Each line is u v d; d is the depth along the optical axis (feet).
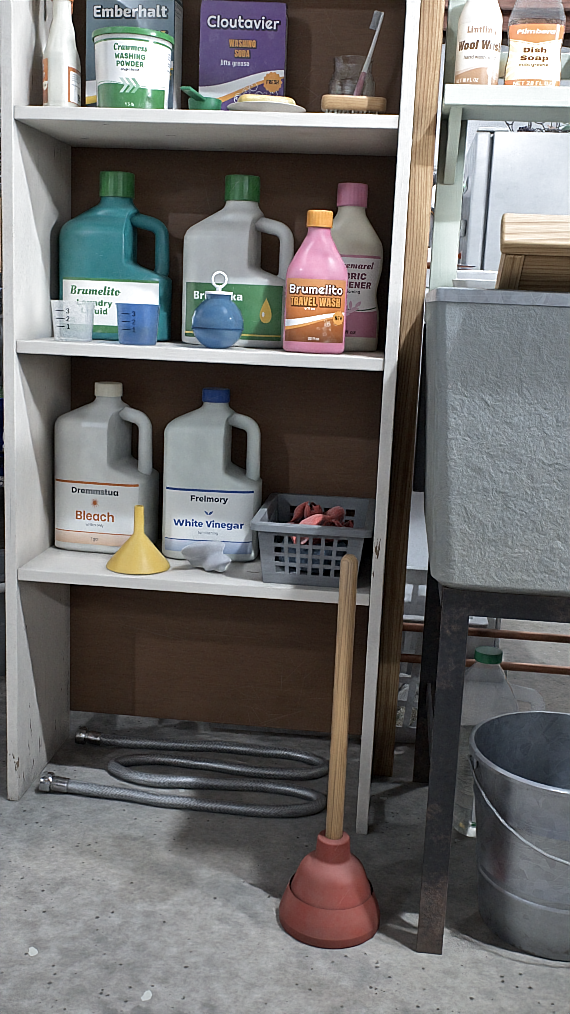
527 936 4.467
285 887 4.919
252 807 5.555
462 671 4.205
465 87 5.147
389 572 5.884
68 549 5.807
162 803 5.610
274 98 4.999
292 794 5.796
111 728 6.632
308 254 5.059
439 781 4.305
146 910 4.687
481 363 3.868
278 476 6.044
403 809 5.733
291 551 5.541
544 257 3.725
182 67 5.672
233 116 4.837
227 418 5.631
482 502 3.995
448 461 3.974
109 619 6.330
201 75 5.434
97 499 5.708
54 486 5.899
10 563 5.372
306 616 6.187
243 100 4.997
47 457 5.747
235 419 5.716
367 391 5.893
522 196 13.095
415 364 5.647
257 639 6.248
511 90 5.126
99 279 5.499
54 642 6.079
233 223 5.394
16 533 5.343
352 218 5.422
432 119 5.400
